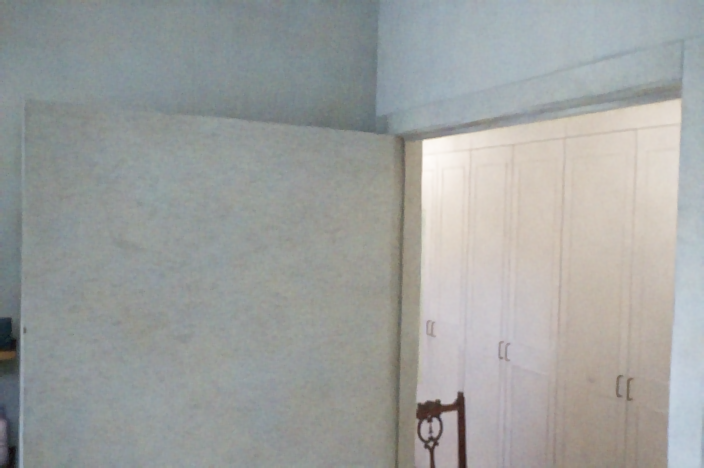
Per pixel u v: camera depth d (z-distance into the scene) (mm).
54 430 1346
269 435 1597
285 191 1592
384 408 1769
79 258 1357
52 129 1321
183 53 1633
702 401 963
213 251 1505
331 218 1661
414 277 1864
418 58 1684
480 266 3998
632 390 2997
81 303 1363
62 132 1331
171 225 1452
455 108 1518
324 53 1806
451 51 1553
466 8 1502
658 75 1032
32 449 1326
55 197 1329
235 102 1698
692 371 977
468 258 4107
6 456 1387
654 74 1039
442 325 4358
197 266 1487
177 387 1474
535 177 3572
